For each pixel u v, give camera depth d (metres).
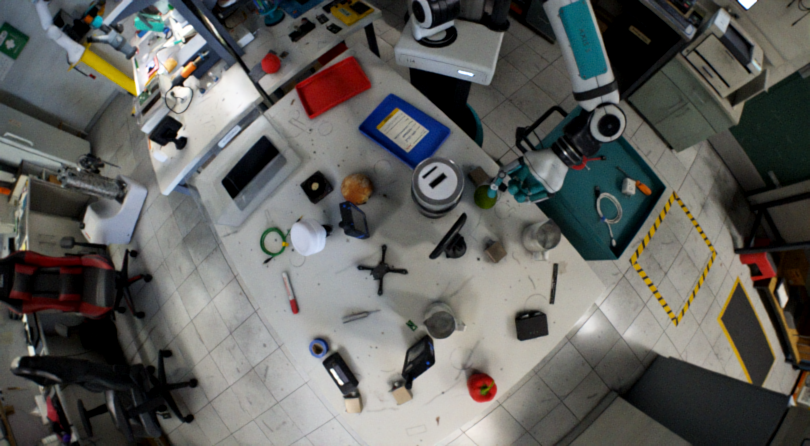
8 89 0.963
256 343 1.439
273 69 0.888
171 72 1.021
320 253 0.732
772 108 0.852
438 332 0.637
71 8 1.129
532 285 0.667
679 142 1.380
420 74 1.056
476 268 0.691
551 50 1.757
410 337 0.663
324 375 0.653
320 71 0.854
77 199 1.735
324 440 1.273
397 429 0.604
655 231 1.393
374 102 0.829
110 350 1.462
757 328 1.091
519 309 0.656
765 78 0.703
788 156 0.866
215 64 0.987
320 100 0.846
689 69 1.015
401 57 0.722
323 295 0.704
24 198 1.085
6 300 0.622
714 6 0.856
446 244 0.585
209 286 1.543
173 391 1.378
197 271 1.575
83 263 1.217
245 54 0.977
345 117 0.824
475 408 0.603
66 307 1.024
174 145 0.902
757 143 1.073
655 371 1.131
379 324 0.677
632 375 1.205
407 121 0.797
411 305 0.682
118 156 1.926
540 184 0.447
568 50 0.318
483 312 0.663
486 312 0.662
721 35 0.747
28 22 0.825
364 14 0.942
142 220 1.716
